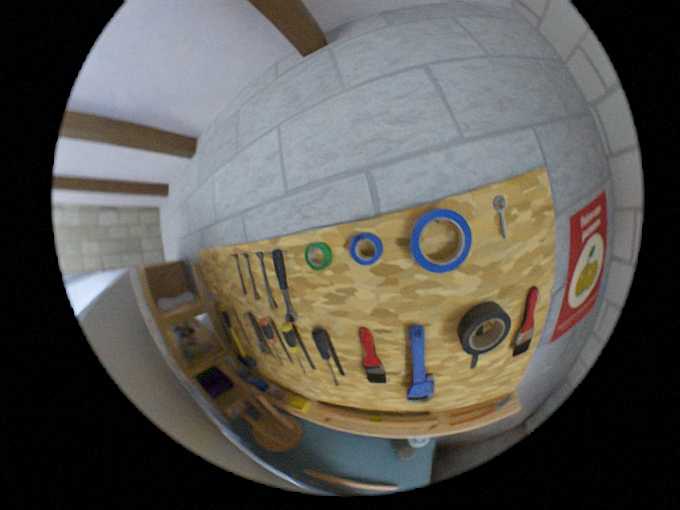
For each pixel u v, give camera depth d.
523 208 0.214
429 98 0.309
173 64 0.251
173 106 0.426
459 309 0.252
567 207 0.165
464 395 0.184
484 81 0.254
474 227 0.256
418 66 0.317
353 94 0.374
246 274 0.466
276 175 0.448
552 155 0.188
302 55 0.429
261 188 0.469
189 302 0.586
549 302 0.157
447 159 0.297
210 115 0.628
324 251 0.333
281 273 0.356
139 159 0.529
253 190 0.483
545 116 0.186
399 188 0.331
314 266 0.336
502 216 0.226
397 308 0.300
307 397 0.384
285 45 0.438
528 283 0.191
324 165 0.392
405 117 0.329
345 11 0.341
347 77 0.381
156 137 0.457
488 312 0.192
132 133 0.304
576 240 0.136
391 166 0.338
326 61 0.410
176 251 0.917
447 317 0.259
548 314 0.149
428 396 0.203
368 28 0.365
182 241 0.812
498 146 0.253
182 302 0.533
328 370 0.351
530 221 0.205
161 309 0.384
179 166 0.884
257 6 0.196
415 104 0.321
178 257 0.896
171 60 0.230
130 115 0.255
